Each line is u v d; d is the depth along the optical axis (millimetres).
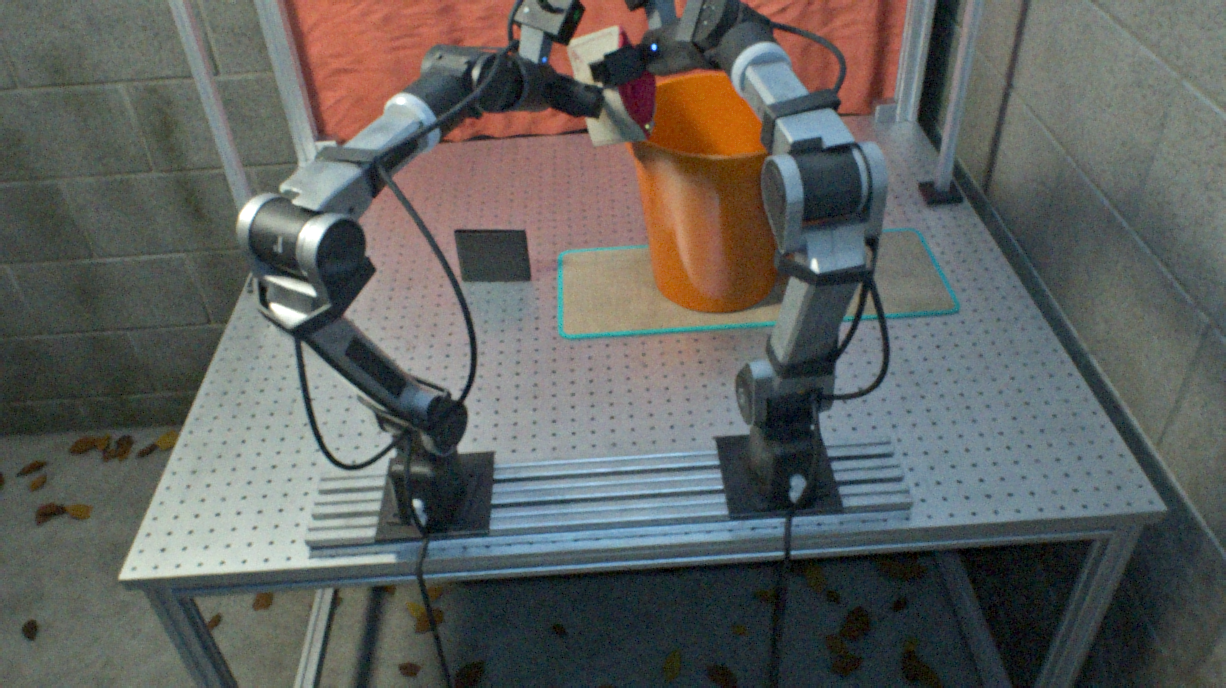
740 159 1233
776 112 859
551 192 1743
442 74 923
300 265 810
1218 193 1065
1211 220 1080
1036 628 1606
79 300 2244
